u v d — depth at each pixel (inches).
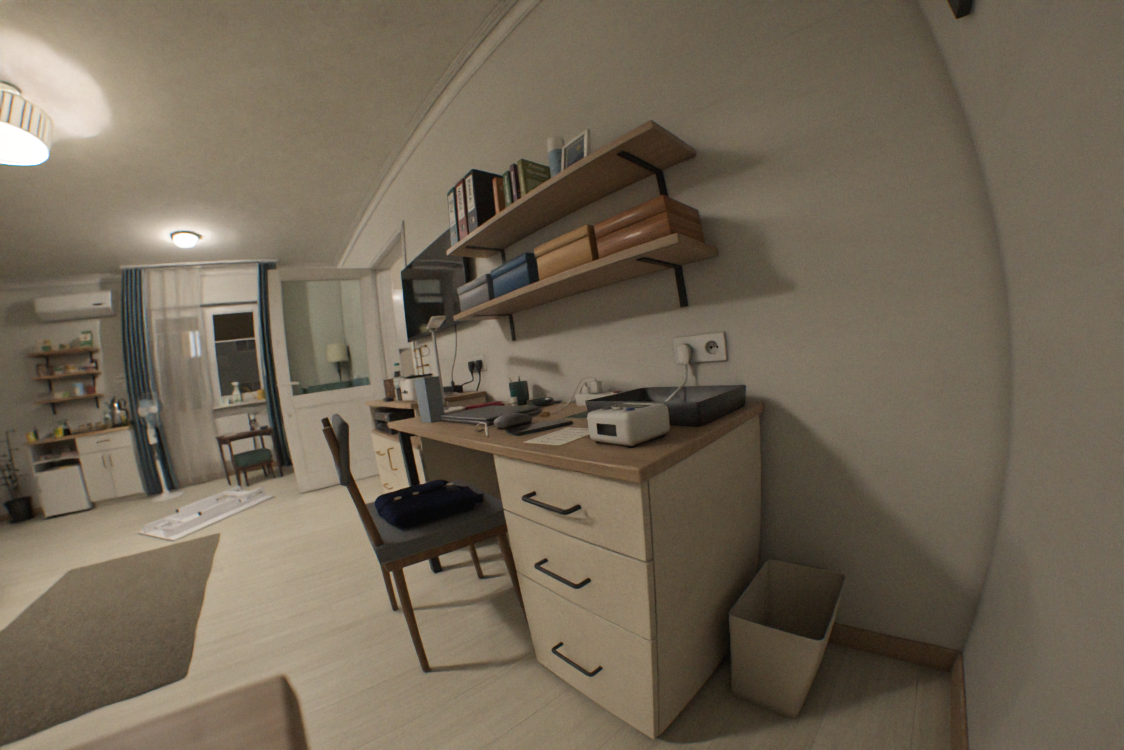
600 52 39.84
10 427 74.25
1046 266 11.25
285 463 150.18
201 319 134.97
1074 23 4.87
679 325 40.50
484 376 73.76
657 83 35.37
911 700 19.25
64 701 18.65
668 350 42.12
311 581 53.92
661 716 22.90
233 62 42.96
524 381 59.21
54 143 38.90
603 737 24.43
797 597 30.13
